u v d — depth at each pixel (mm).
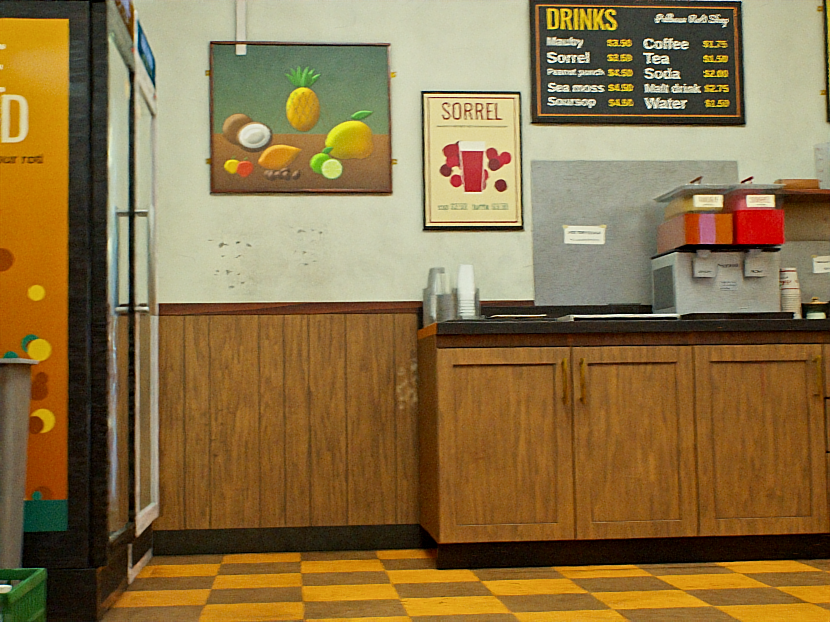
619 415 4638
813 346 4717
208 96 5241
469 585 4225
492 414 4593
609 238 5357
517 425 4600
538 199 5339
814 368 4712
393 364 5242
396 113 5312
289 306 5213
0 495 3306
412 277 5273
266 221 5230
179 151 5215
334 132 5268
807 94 5491
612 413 4636
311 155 5253
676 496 4638
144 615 3755
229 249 5208
